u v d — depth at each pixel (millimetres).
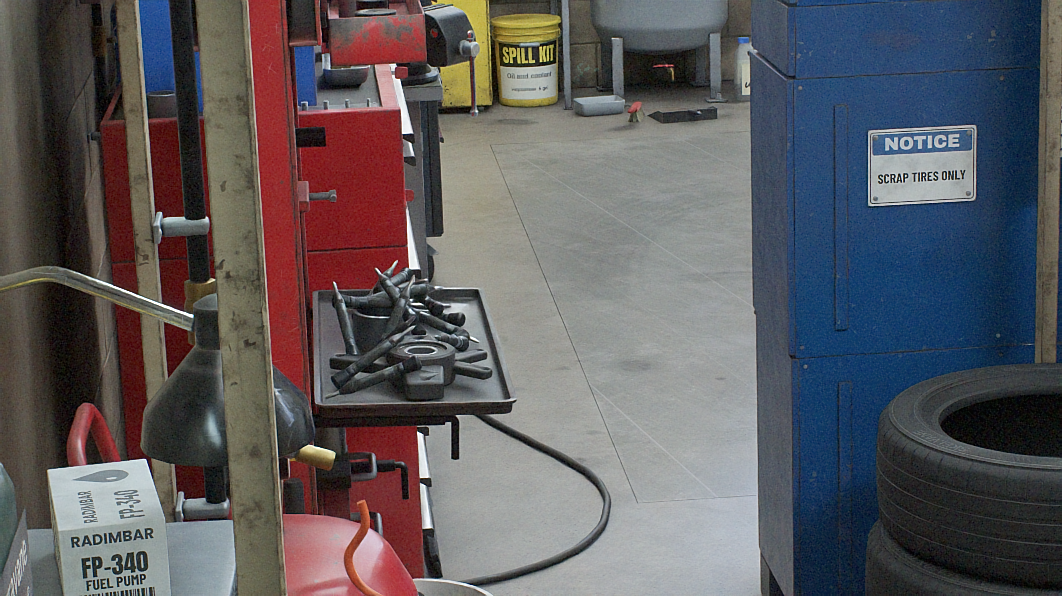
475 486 5580
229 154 1846
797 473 4442
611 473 5636
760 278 4621
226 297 1874
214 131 1841
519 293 7314
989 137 4315
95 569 2022
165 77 4057
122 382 4049
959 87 4287
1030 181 4343
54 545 2157
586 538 5170
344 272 4038
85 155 5058
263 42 3149
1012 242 4369
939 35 4259
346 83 4248
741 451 5760
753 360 6514
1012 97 4301
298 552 2852
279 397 1999
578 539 5213
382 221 4022
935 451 3792
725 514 5334
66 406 4312
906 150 4304
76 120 4918
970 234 4358
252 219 1861
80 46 5088
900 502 3869
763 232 4560
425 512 4288
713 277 7421
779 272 4419
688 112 9983
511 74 10446
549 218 8311
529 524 5316
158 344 2353
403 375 3391
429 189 7324
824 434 4428
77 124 4933
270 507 1921
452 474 5670
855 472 4453
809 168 4298
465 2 10228
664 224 8157
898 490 3870
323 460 2412
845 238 4333
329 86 4296
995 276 4383
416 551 4175
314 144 3576
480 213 8428
